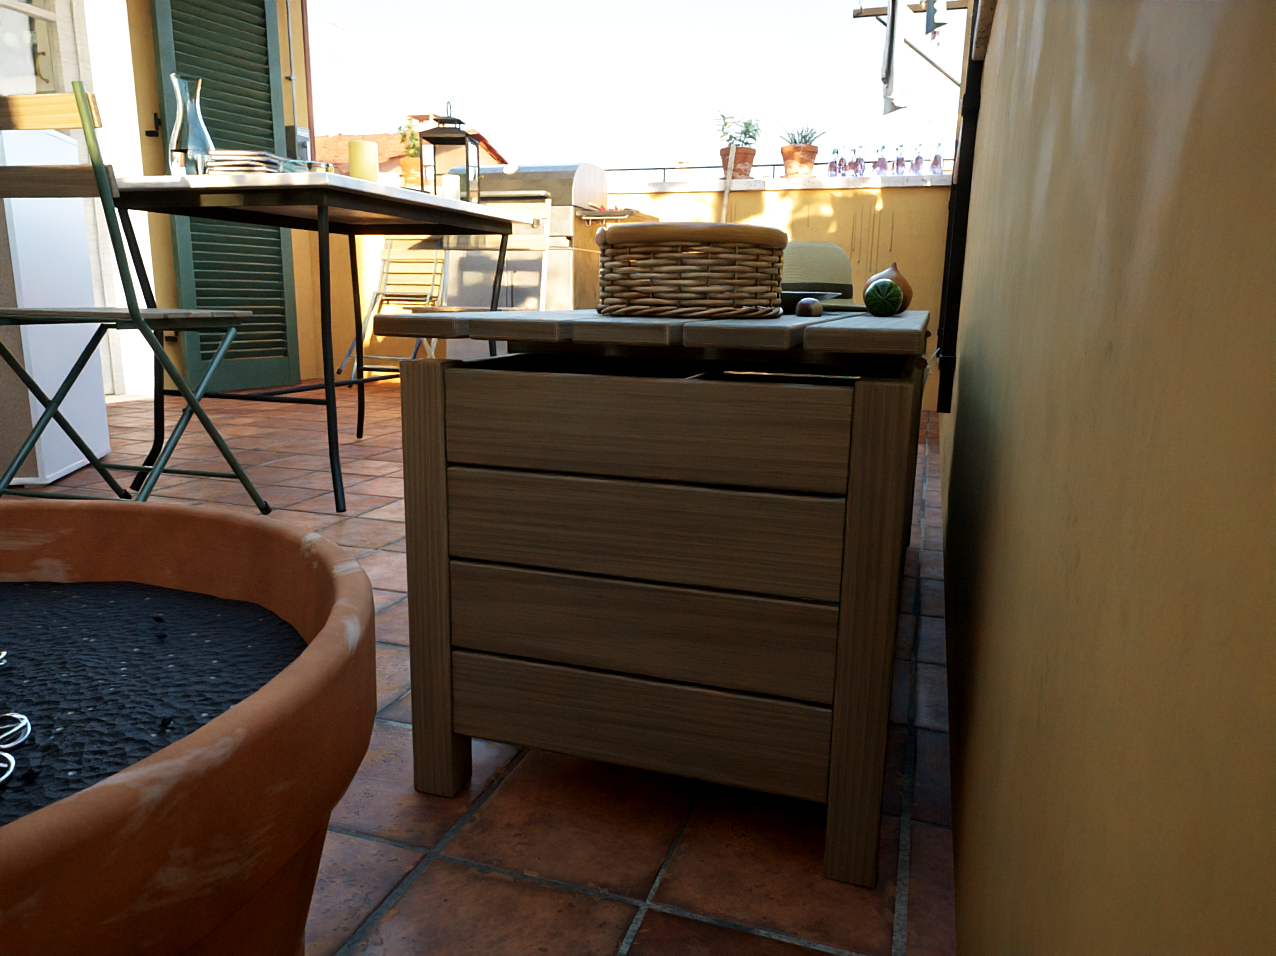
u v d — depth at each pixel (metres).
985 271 1.096
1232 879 0.153
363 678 0.354
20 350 2.189
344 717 0.328
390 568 1.649
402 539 1.849
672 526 0.776
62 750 0.335
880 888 0.779
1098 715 0.265
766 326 0.705
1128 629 0.237
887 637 0.730
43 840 0.216
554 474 0.810
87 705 0.370
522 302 4.012
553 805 0.895
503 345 4.081
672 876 0.789
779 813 0.888
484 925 0.725
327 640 0.334
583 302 4.065
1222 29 0.200
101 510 0.539
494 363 0.968
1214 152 0.197
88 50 3.942
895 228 4.065
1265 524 0.150
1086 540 0.305
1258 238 0.165
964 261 2.028
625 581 0.802
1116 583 0.255
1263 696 0.146
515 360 1.016
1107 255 0.311
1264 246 0.162
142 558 0.535
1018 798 0.421
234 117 4.241
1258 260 0.164
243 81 4.258
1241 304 0.171
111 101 3.962
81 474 2.427
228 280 4.300
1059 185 0.458
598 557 0.804
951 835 0.857
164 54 3.913
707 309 0.861
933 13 2.379
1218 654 0.168
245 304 4.414
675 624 0.792
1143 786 0.211
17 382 2.201
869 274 4.137
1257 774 0.146
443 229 2.804
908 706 1.125
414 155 4.904
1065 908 0.292
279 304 4.581
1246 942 0.145
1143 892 0.205
